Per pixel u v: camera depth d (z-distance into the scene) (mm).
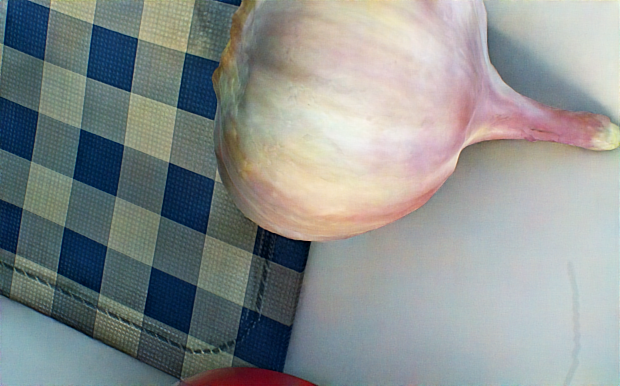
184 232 231
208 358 235
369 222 167
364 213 163
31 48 238
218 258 229
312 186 159
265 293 226
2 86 244
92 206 240
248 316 229
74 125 238
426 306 213
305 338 226
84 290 246
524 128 182
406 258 213
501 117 180
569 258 199
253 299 227
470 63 161
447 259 209
